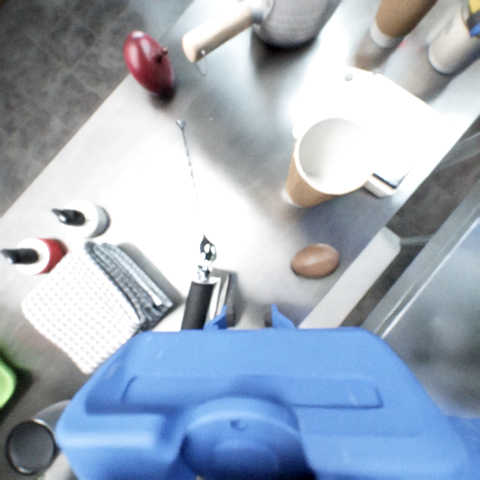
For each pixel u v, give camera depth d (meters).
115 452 0.066
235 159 0.312
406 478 0.058
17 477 0.300
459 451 0.062
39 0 1.218
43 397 0.305
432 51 0.301
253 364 0.101
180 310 0.304
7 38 1.213
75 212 0.276
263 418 0.067
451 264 0.276
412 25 0.279
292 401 0.083
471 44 0.264
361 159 0.213
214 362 0.105
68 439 0.068
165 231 0.311
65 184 0.319
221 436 0.071
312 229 0.303
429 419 0.070
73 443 0.067
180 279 0.306
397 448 0.063
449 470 0.058
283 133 0.312
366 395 0.083
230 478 0.076
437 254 0.297
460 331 0.272
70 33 1.201
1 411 0.306
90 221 0.291
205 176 0.313
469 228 0.279
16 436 0.252
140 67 0.262
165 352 0.115
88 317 0.242
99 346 0.244
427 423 0.069
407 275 0.317
